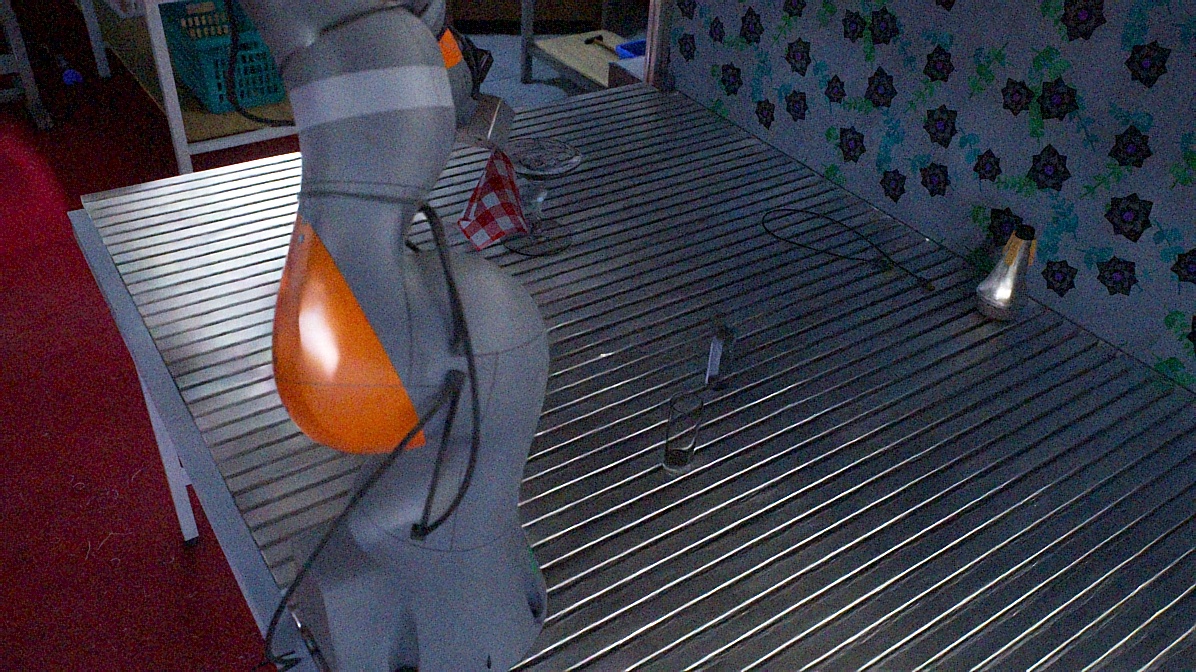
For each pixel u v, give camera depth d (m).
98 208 1.732
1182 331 1.489
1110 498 1.305
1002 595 1.159
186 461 1.251
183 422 1.308
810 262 1.743
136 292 1.535
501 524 0.958
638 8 5.660
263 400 1.349
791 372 1.495
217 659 2.049
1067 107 1.536
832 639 1.092
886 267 1.750
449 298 0.802
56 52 4.560
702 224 1.828
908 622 1.118
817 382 1.464
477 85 1.269
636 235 1.779
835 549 1.199
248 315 1.504
